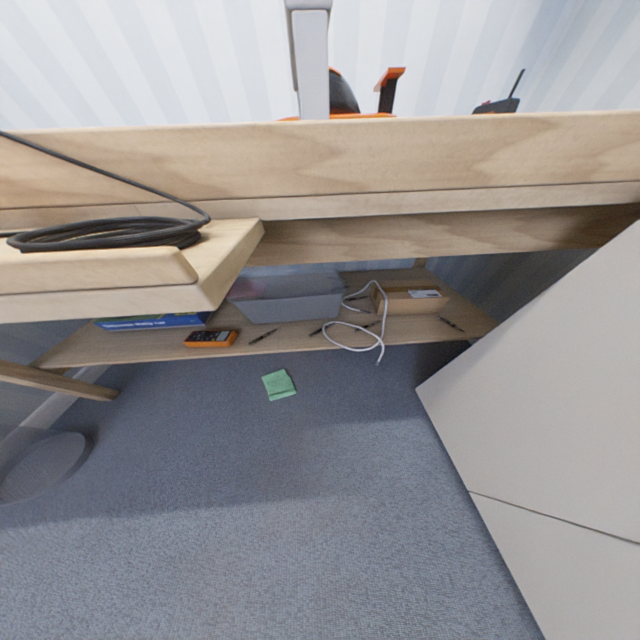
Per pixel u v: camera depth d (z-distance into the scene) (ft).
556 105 1.695
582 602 0.809
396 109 1.922
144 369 2.749
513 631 1.118
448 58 1.687
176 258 0.186
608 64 1.394
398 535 1.426
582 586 0.802
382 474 1.714
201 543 1.426
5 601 1.255
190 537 1.452
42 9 1.384
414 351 2.854
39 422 2.074
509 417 1.039
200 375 2.634
